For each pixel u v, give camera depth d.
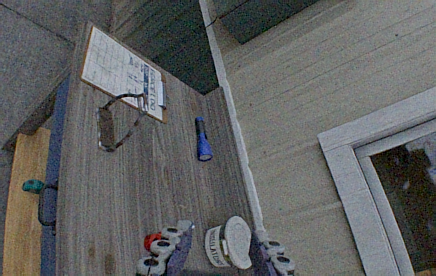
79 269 0.414
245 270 0.814
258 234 0.180
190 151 0.879
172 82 0.961
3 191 1.003
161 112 0.815
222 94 1.091
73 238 0.430
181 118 0.915
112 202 0.535
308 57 0.967
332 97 0.870
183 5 1.574
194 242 0.707
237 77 1.143
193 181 0.823
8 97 1.171
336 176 0.770
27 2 1.451
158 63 1.543
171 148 0.794
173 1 1.665
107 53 0.699
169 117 0.852
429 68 0.705
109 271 0.461
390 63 0.781
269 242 0.165
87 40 0.652
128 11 2.047
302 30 1.016
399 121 0.704
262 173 0.945
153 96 0.811
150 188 0.649
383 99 0.768
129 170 0.613
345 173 0.757
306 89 0.926
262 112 1.017
